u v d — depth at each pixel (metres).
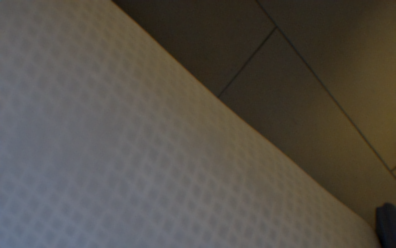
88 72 0.101
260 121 1.493
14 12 0.098
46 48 0.098
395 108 1.282
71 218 0.100
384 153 1.341
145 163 0.102
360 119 1.339
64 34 0.100
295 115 1.429
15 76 0.096
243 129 0.117
